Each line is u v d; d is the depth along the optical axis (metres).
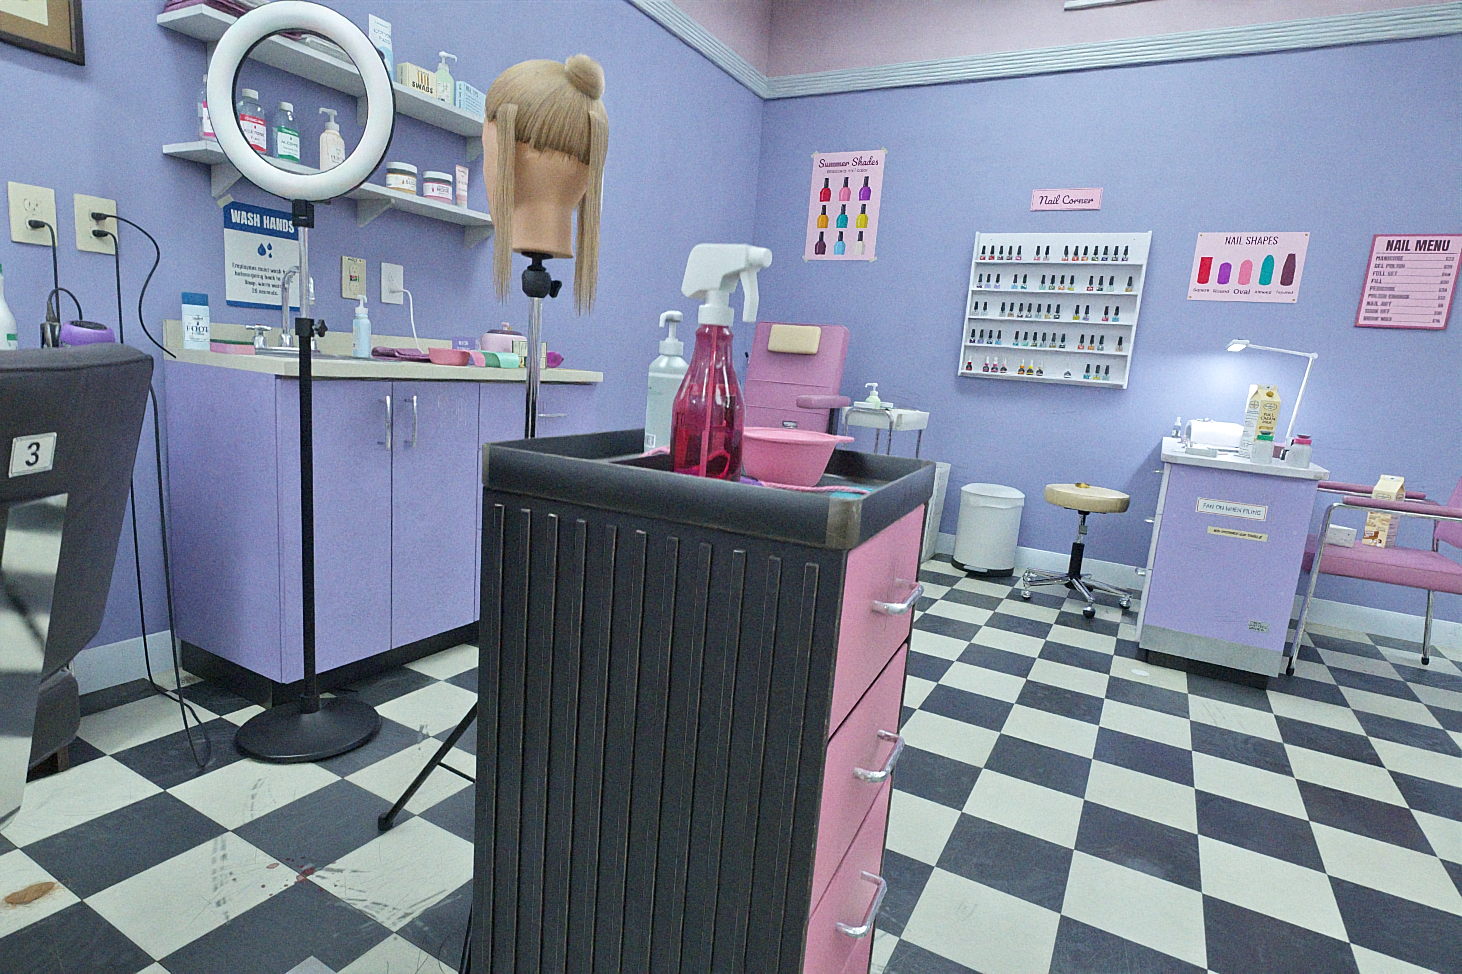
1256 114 3.422
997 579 3.832
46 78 1.746
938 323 4.186
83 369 0.758
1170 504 2.705
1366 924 1.487
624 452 1.056
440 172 2.683
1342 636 3.341
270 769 1.710
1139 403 3.767
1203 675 2.732
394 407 2.065
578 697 0.789
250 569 1.933
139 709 1.922
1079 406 3.897
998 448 4.108
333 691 2.099
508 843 0.857
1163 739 2.210
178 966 1.174
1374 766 2.148
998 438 4.102
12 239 1.733
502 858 0.864
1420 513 2.575
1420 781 2.082
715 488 0.688
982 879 1.529
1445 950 1.432
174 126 1.975
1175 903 1.503
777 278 4.609
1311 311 3.406
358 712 1.937
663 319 0.957
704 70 3.960
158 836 1.462
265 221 2.201
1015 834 1.690
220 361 1.895
